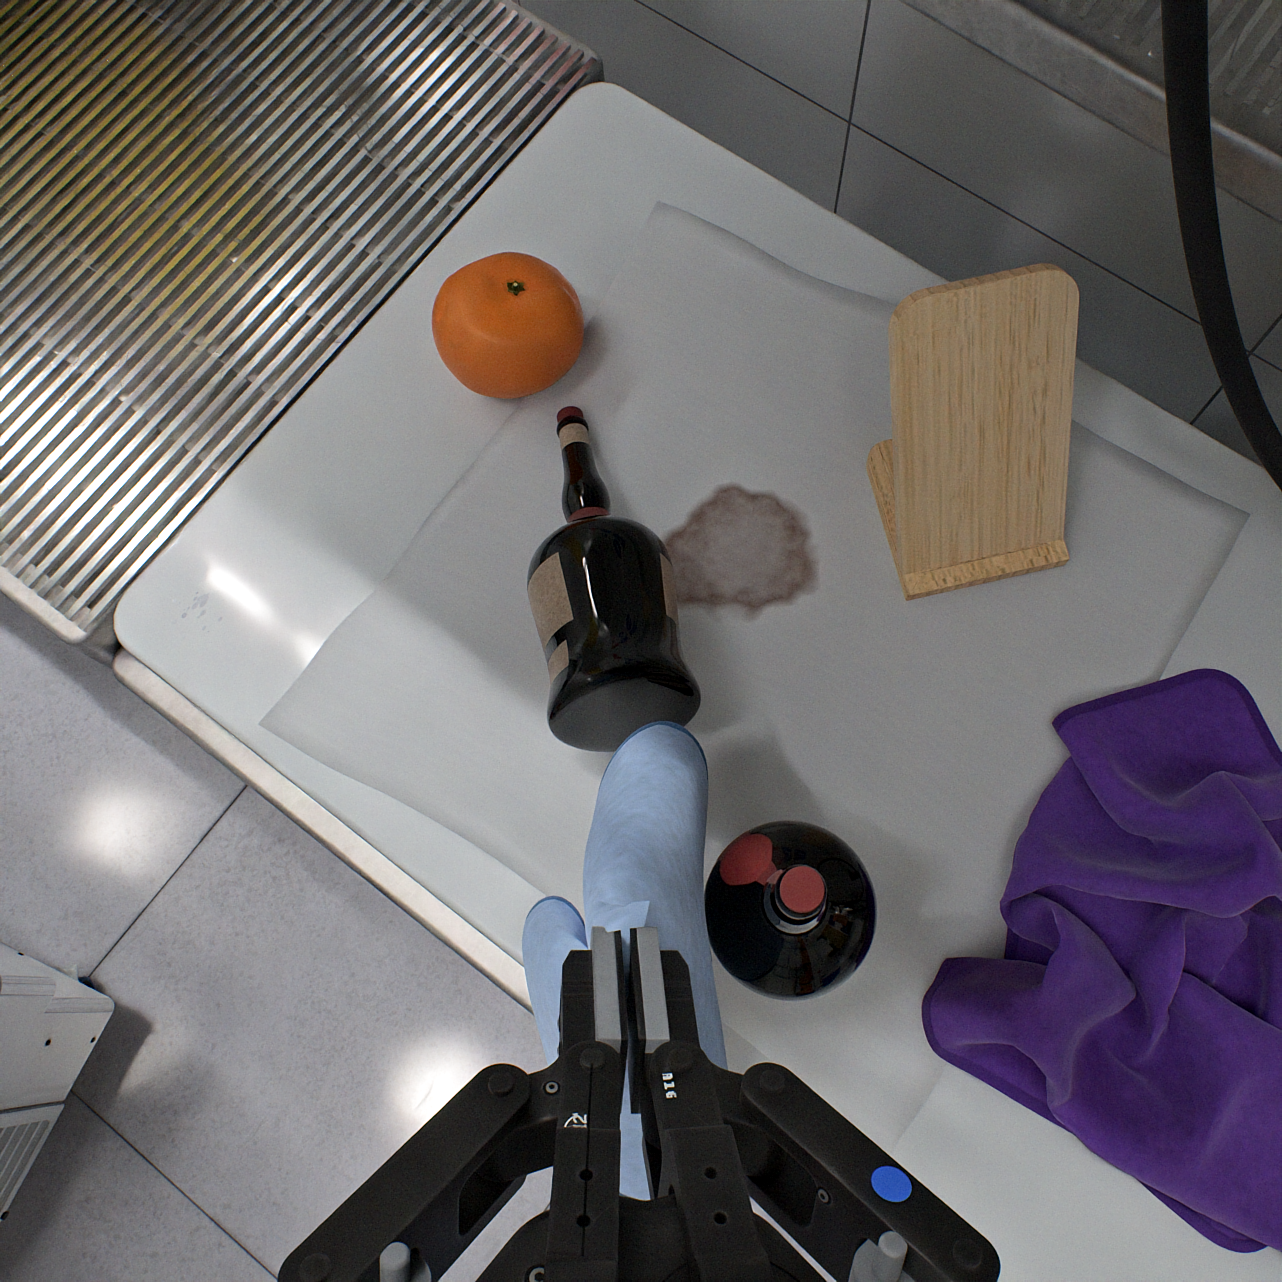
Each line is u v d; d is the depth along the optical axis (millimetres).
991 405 479
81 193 612
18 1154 1260
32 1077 1228
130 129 628
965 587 527
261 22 648
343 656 528
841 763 508
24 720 1511
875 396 560
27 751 1499
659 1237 206
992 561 525
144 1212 1334
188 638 535
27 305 591
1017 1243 452
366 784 511
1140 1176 447
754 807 503
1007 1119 466
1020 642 522
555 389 565
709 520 544
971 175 760
